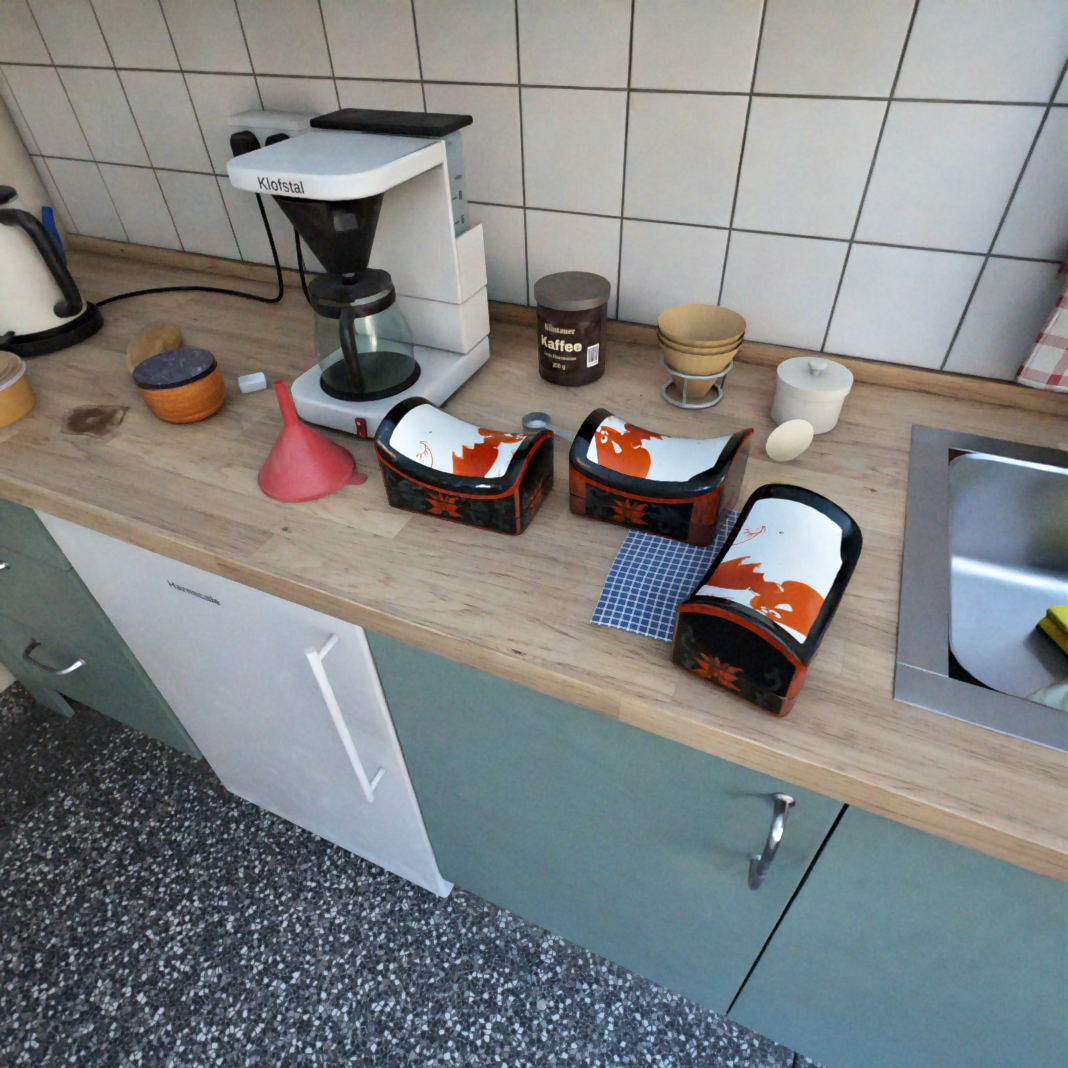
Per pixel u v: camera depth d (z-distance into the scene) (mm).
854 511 739
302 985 1207
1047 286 793
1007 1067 747
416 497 740
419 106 969
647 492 683
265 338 1111
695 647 552
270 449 867
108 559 915
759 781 606
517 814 877
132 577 920
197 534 746
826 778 523
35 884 1354
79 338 1116
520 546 714
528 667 602
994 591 871
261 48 1014
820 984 815
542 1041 1135
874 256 848
